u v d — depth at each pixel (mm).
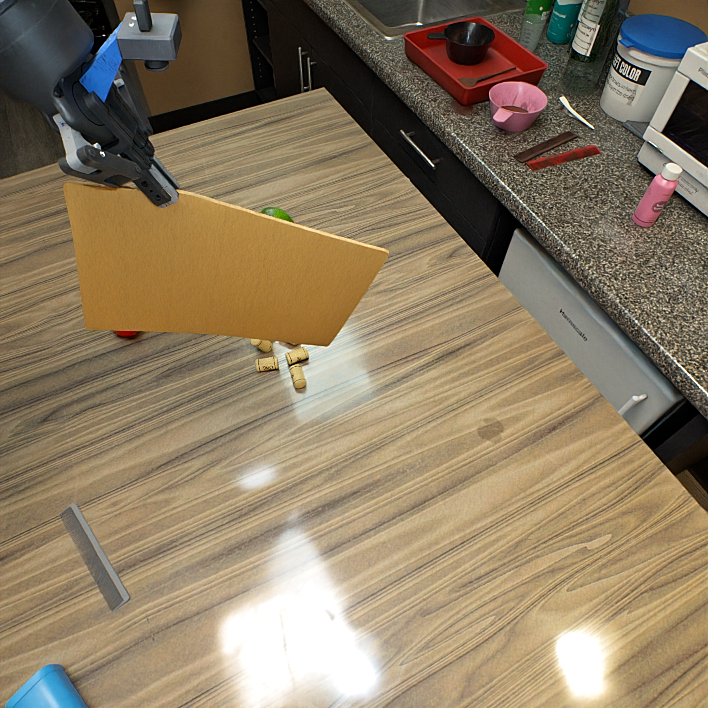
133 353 940
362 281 560
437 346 953
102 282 528
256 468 821
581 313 1063
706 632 693
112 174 380
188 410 877
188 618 701
